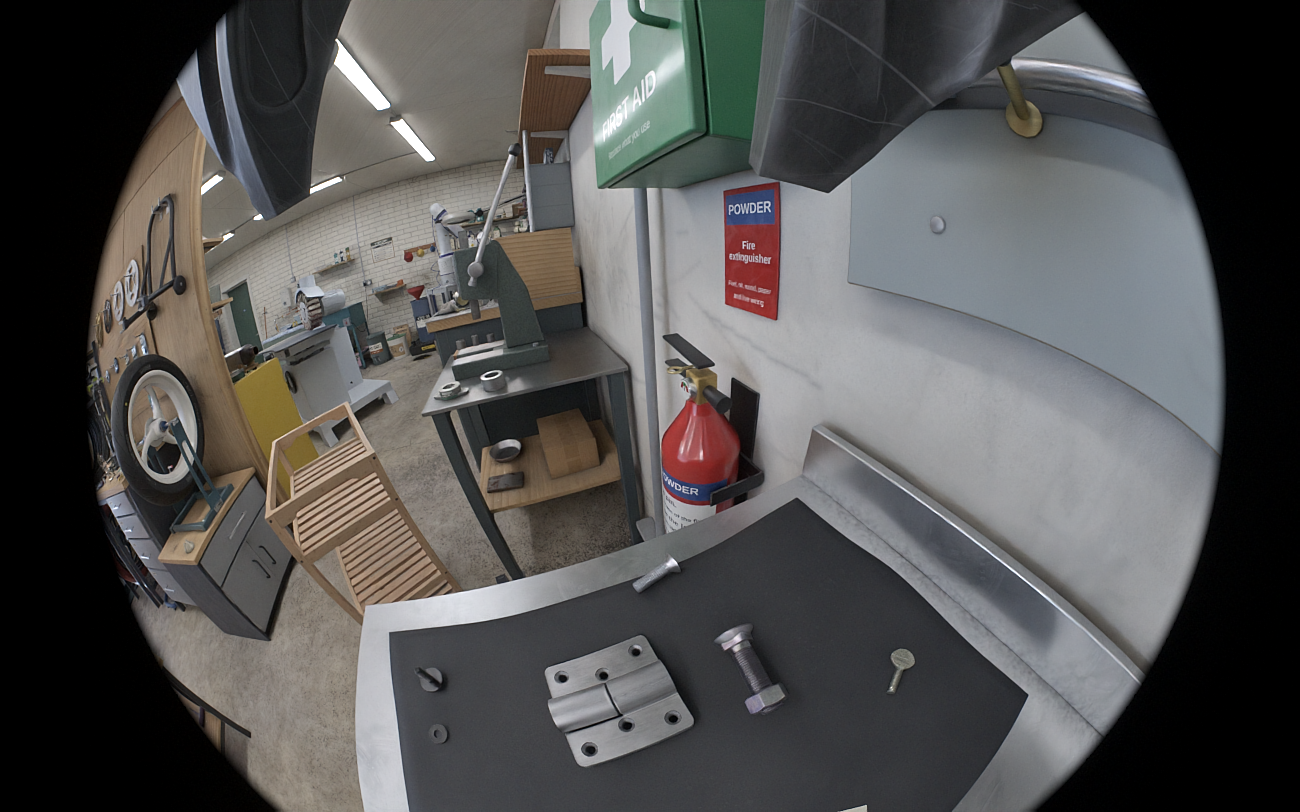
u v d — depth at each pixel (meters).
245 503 0.648
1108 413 0.066
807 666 0.149
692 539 0.262
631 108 0.260
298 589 0.750
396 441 1.932
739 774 0.092
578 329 1.278
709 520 0.280
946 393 0.185
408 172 3.107
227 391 0.644
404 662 0.139
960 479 0.178
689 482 0.405
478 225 4.100
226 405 0.640
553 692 0.138
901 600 0.171
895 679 0.118
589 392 1.368
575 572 0.235
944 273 0.145
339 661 0.559
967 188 0.111
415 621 0.175
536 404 1.397
